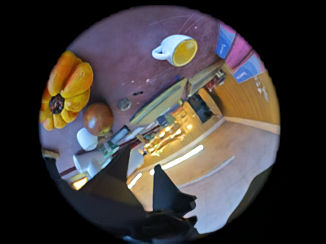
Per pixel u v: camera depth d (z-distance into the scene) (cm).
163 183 8.3
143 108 25.8
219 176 119.1
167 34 5.7
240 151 114.6
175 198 6.0
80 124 10.0
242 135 143.8
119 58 6.7
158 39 6.4
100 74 6.8
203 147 323.8
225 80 148.4
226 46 6.0
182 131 436.4
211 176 142.2
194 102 642.1
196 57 15.8
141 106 27.1
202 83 50.6
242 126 167.7
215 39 6.7
